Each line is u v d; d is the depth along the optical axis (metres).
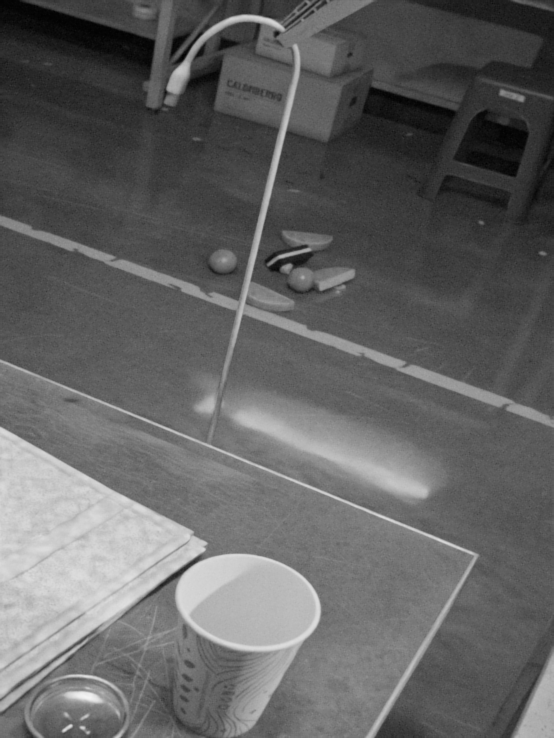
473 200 3.574
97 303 2.574
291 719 0.675
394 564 0.818
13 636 0.677
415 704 1.662
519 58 3.856
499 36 3.849
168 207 3.123
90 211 3.013
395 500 2.099
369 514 0.865
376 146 3.883
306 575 0.792
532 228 3.444
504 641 1.813
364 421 2.321
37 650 0.675
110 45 4.428
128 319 2.532
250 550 0.805
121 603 0.722
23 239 2.799
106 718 0.652
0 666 0.655
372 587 0.792
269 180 0.923
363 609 0.771
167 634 0.720
